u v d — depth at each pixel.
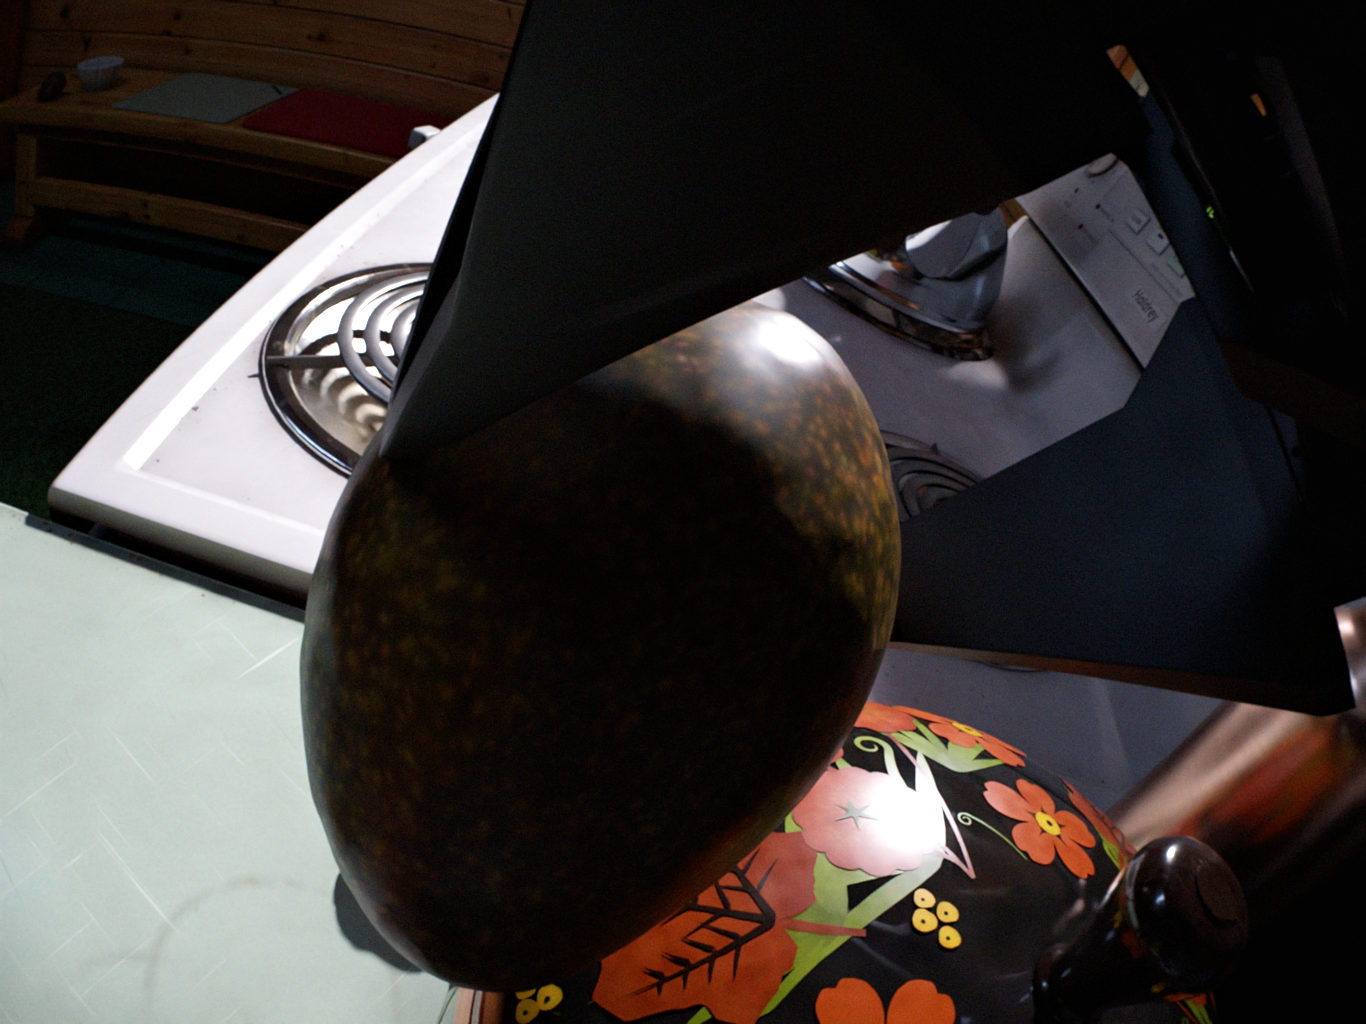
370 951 0.250
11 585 0.272
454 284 0.057
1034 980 0.138
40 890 0.214
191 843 0.247
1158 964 0.110
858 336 0.661
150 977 0.215
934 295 0.679
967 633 0.120
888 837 0.156
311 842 0.265
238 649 0.300
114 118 1.543
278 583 0.323
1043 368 0.711
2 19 1.472
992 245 0.668
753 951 0.137
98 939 0.214
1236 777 0.208
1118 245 0.620
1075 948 0.132
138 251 1.932
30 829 0.224
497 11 1.778
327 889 0.258
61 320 1.647
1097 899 0.158
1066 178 0.735
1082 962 0.128
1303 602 0.090
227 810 0.260
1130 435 0.111
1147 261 0.572
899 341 0.688
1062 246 0.705
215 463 0.343
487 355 0.057
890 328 0.691
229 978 0.226
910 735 0.188
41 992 0.195
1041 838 0.166
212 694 0.284
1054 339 0.715
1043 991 0.135
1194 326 0.108
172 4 1.666
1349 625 0.188
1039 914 0.149
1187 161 0.066
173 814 0.251
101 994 0.204
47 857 0.221
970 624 0.120
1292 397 0.058
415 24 1.799
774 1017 0.129
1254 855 0.202
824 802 0.162
